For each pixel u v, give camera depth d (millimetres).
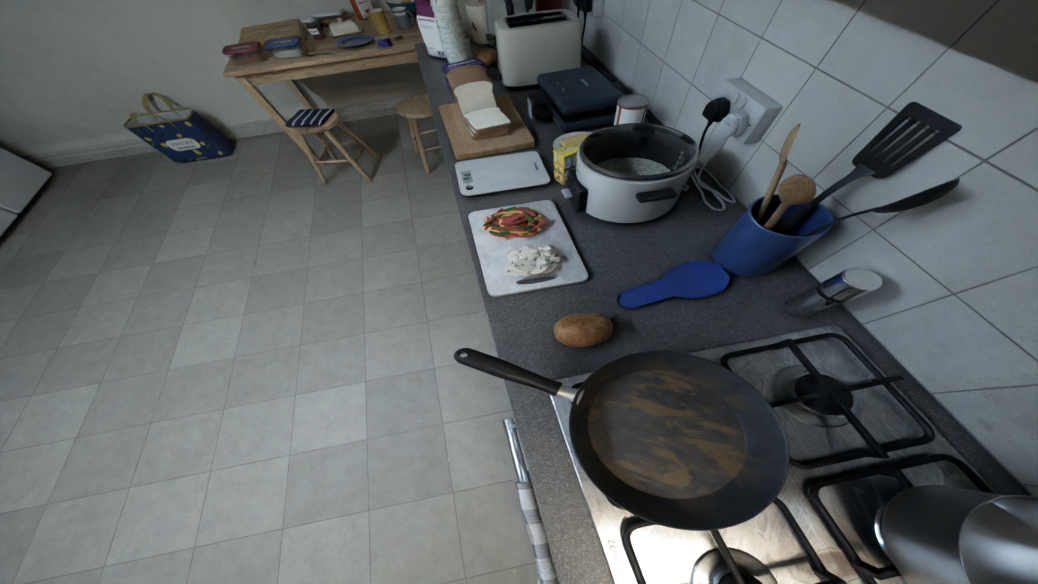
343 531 1178
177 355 1615
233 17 2012
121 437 1411
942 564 326
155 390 1521
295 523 1201
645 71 956
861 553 413
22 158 2362
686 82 809
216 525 1212
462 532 1155
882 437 482
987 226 398
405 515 1193
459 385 1446
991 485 447
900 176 463
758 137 653
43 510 1275
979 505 330
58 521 1251
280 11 2028
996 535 381
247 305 1757
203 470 1319
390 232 1993
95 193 2397
